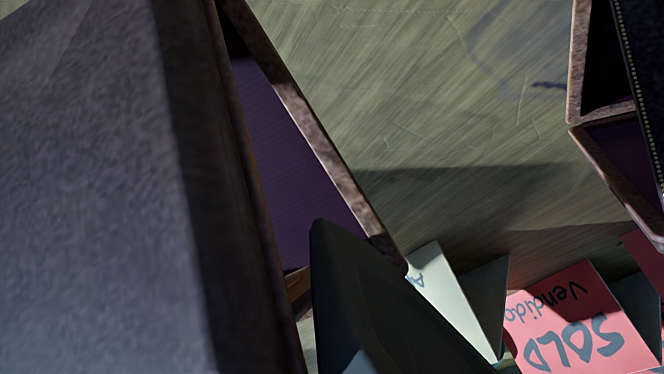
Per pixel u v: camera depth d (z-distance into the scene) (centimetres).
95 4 8.8
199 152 7.0
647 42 12.9
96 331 6.6
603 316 34.8
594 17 15.9
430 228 29.1
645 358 33.2
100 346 6.5
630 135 18.9
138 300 6.5
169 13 8.2
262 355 5.9
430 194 25.6
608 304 34.2
